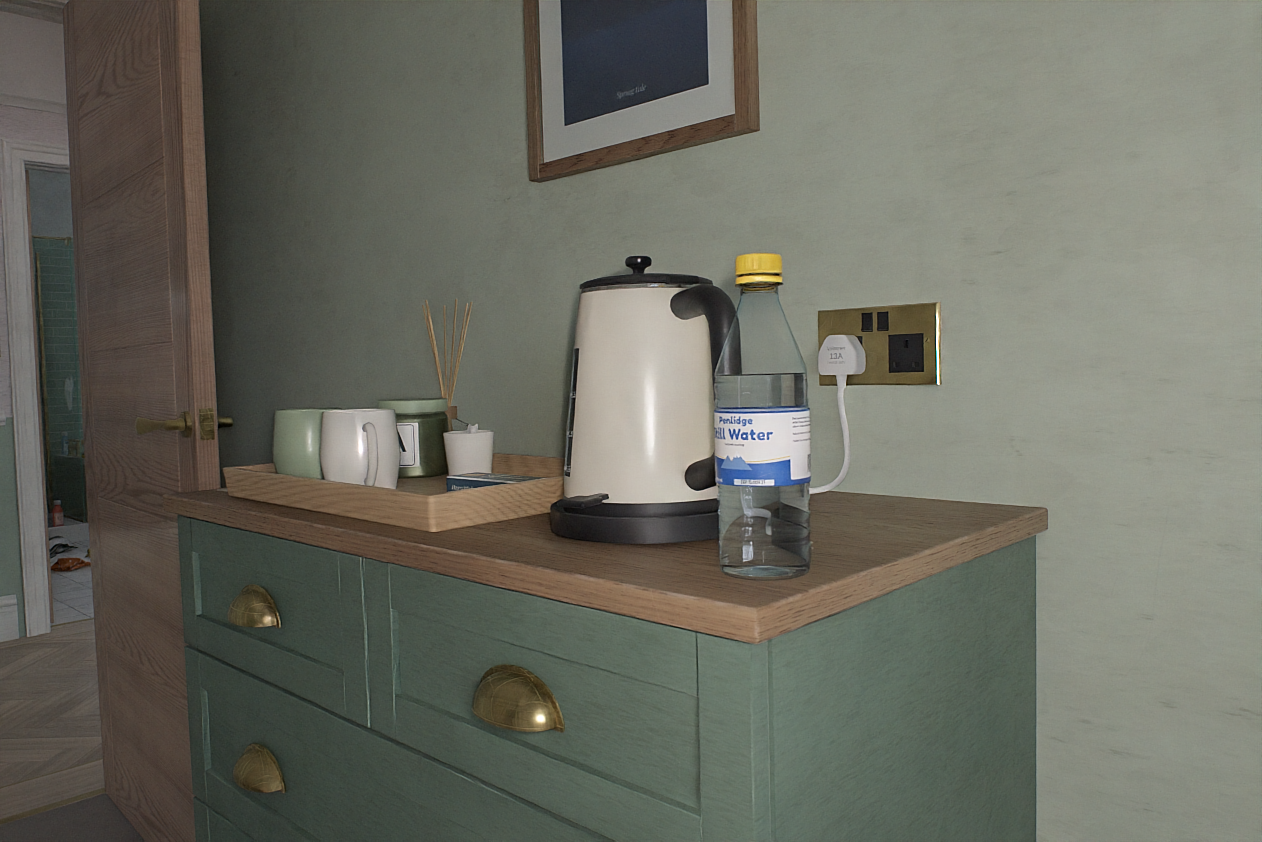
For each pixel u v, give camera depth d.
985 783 0.820
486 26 1.459
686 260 1.207
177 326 1.796
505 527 0.860
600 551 0.734
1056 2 0.879
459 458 1.143
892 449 1.021
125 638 2.204
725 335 0.714
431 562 0.774
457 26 1.509
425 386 1.624
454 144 1.531
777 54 1.095
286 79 1.908
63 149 4.080
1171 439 0.832
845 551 0.708
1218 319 0.802
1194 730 0.831
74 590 4.898
